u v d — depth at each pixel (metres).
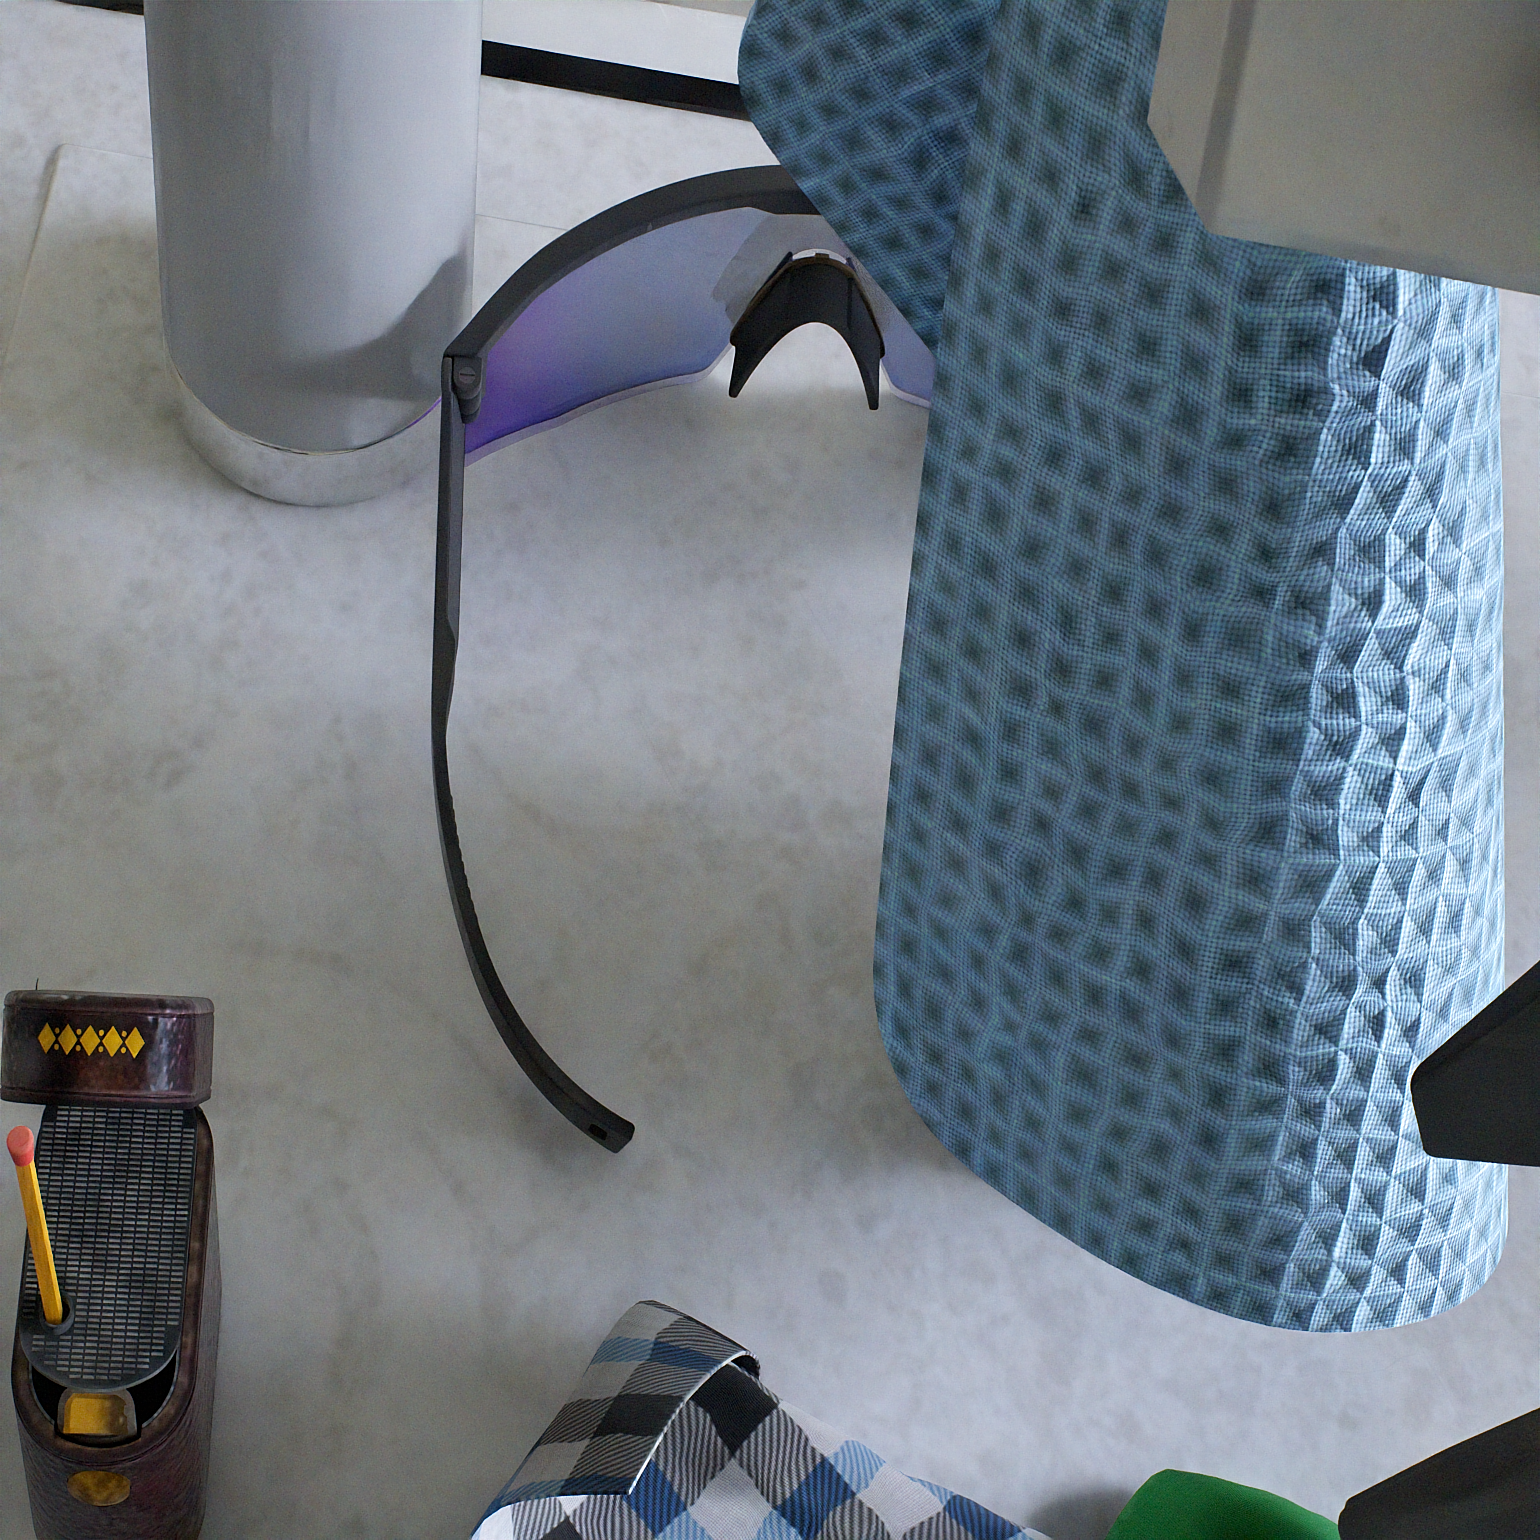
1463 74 0.228
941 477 0.409
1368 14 0.226
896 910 0.452
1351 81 0.228
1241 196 0.230
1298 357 0.366
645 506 0.577
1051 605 0.404
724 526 0.577
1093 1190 0.448
